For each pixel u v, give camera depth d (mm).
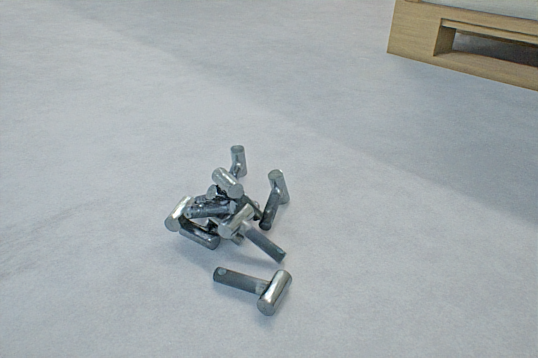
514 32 1231
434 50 1377
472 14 1274
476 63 1334
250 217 683
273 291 589
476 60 1355
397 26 1426
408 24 1401
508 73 1270
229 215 729
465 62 1340
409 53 1427
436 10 1334
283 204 782
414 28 1392
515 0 1231
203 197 737
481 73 1305
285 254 658
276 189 757
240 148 818
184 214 684
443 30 1368
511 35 1238
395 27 1432
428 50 1384
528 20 1216
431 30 1360
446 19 1334
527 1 1214
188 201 704
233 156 817
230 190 653
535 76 1253
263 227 721
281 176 749
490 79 1294
